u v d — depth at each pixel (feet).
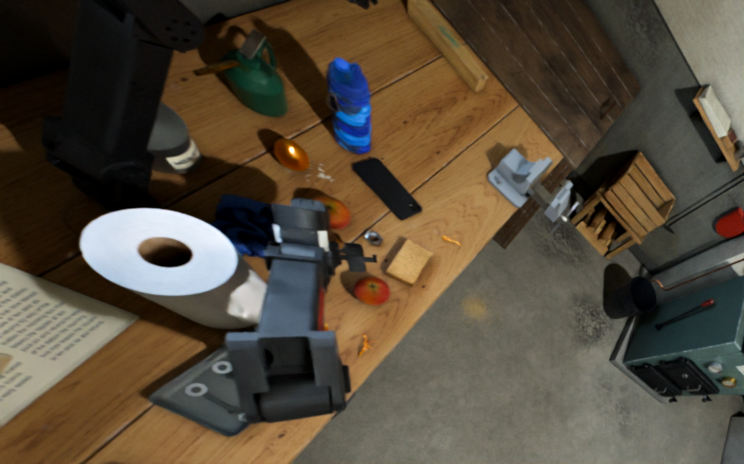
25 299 1.500
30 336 1.495
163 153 1.707
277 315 1.196
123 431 1.629
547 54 4.015
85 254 1.221
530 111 3.710
